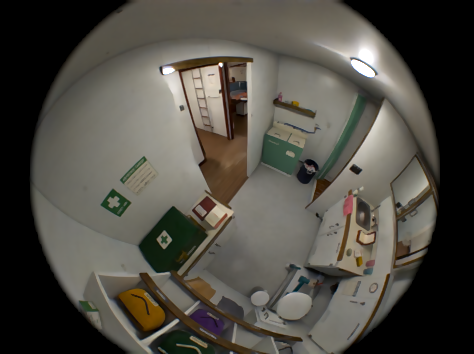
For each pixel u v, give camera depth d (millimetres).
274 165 2189
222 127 2881
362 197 840
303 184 2020
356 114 788
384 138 373
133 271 342
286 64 1042
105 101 196
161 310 157
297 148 1610
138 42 119
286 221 1649
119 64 146
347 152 1342
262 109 1387
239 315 427
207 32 258
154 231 666
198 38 314
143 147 466
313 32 117
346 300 265
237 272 1260
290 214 1709
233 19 144
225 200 1952
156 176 611
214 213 920
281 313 565
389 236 309
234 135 3077
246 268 1288
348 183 917
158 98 404
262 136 1842
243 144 2811
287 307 600
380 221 533
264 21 143
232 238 1569
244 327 235
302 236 1467
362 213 823
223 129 2917
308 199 1826
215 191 2070
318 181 1914
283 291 948
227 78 1738
